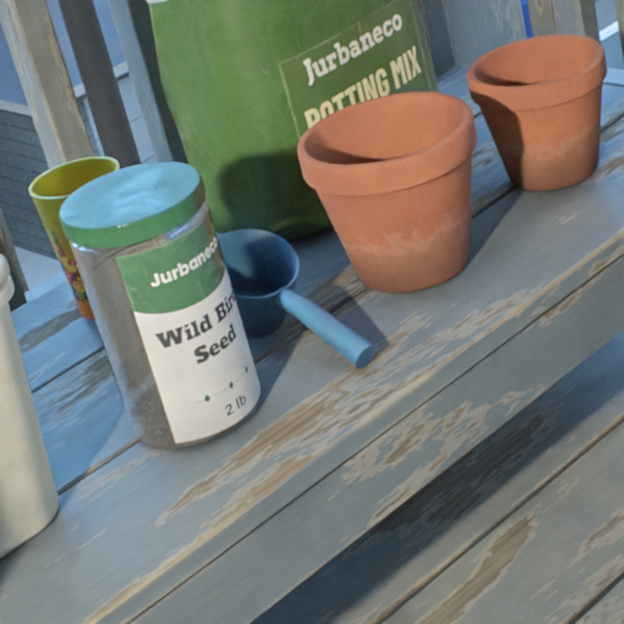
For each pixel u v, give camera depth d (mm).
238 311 1217
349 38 1444
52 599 1084
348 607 1388
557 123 1407
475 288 1327
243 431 1215
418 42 1519
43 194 1425
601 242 1347
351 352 1244
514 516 1446
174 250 1140
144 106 1674
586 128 1425
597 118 1436
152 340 1164
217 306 1178
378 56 1474
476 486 1500
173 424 1199
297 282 1410
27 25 1531
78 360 1377
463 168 1307
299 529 1170
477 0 1896
